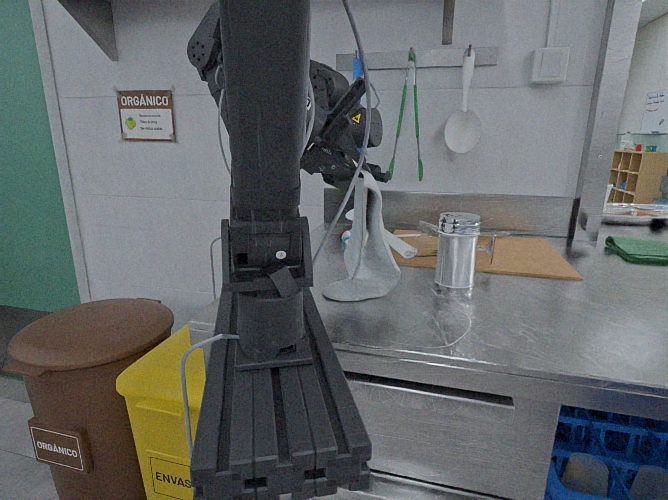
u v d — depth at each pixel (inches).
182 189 51.03
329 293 24.64
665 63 229.89
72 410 39.32
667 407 16.24
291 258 14.61
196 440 10.91
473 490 20.88
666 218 43.80
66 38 49.86
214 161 48.85
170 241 53.55
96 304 47.79
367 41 40.90
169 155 50.27
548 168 39.53
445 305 23.68
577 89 37.24
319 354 15.36
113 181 53.49
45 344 39.16
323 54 42.35
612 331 20.61
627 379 16.52
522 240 37.99
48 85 51.98
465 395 18.51
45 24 49.99
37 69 57.21
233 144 11.39
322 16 41.42
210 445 10.73
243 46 9.56
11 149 62.17
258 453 10.47
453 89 40.02
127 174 52.63
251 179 12.21
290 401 12.53
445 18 36.36
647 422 34.29
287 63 10.00
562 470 28.64
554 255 33.22
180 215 52.09
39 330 41.73
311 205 47.03
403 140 42.45
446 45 39.13
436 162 42.14
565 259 32.71
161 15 45.90
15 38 56.85
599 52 35.84
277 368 14.80
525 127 39.15
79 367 37.51
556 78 35.95
